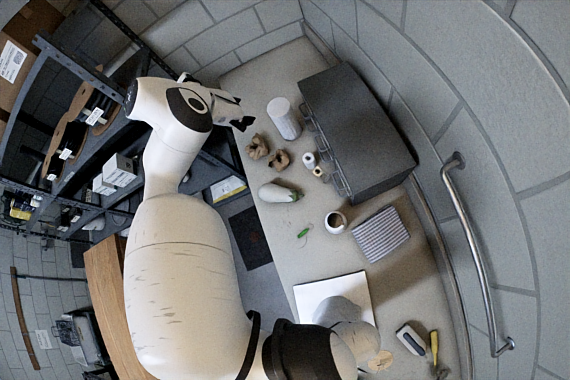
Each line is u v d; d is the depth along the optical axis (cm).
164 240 15.6
